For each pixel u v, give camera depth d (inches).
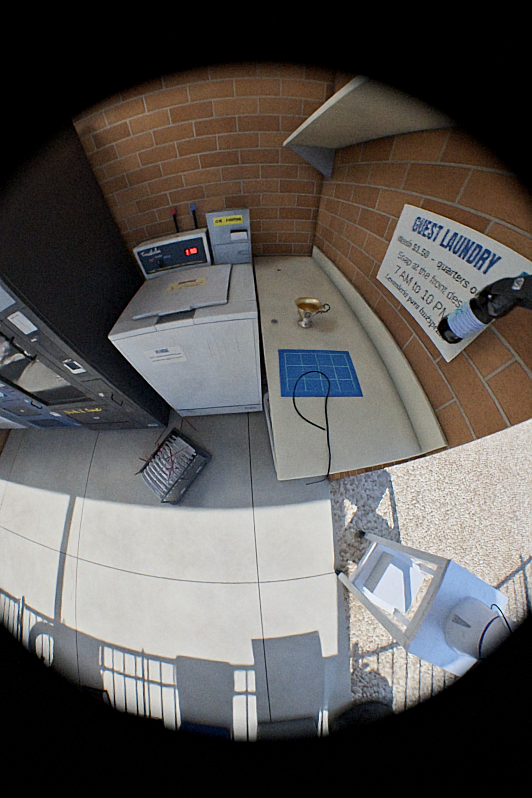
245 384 41.98
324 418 17.42
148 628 25.88
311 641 25.29
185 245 29.77
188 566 35.41
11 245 9.02
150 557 35.84
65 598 25.90
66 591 27.07
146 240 32.23
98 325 26.14
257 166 22.18
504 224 4.61
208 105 12.04
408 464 46.29
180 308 25.20
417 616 11.92
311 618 28.46
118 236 27.10
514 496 34.91
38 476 44.18
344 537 38.28
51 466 46.59
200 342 29.16
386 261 16.65
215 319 25.37
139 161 17.76
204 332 27.34
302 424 17.20
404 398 17.60
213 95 10.75
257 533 40.00
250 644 25.43
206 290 27.62
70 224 15.77
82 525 38.04
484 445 46.15
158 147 16.54
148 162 18.37
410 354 16.56
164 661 21.52
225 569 35.40
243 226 27.95
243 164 21.70
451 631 8.86
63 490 42.77
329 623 27.38
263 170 22.91
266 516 42.11
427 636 9.68
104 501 42.45
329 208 25.64
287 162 21.58
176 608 29.54
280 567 35.55
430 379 14.22
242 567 35.71
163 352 30.01
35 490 41.44
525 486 35.47
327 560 35.73
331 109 6.16
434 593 12.55
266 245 37.89
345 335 23.35
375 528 38.56
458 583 12.21
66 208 14.09
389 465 21.18
